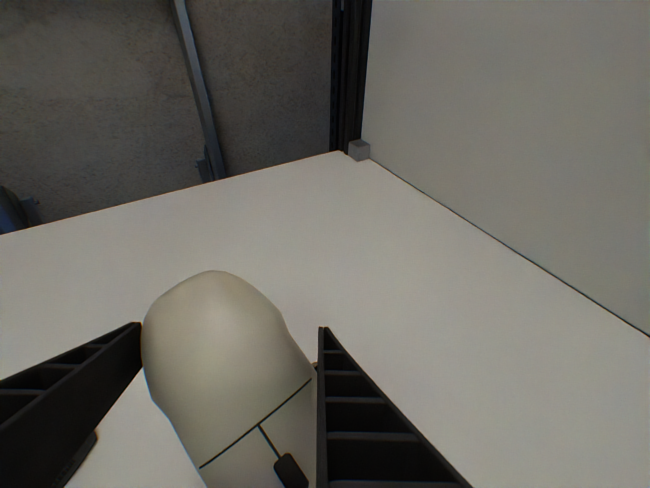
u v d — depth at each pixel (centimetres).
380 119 53.3
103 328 31.1
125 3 64.8
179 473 22.2
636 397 26.2
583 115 29.6
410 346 29.7
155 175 85.6
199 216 45.1
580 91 29.2
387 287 35.2
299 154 104.2
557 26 29.2
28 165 71.1
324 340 13.7
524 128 34.4
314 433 12.0
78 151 74.3
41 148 70.6
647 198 27.6
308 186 51.4
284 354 12.5
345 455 7.9
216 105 83.7
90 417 10.7
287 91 91.1
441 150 44.6
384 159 55.6
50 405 9.0
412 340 30.2
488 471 22.3
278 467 11.3
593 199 31.0
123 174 81.6
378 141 55.4
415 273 36.8
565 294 34.5
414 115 46.8
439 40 39.6
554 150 32.6
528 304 33.5
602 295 32.9
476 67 36.7
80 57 65.8
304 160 58.3
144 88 74.0
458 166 43.0
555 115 31.5
